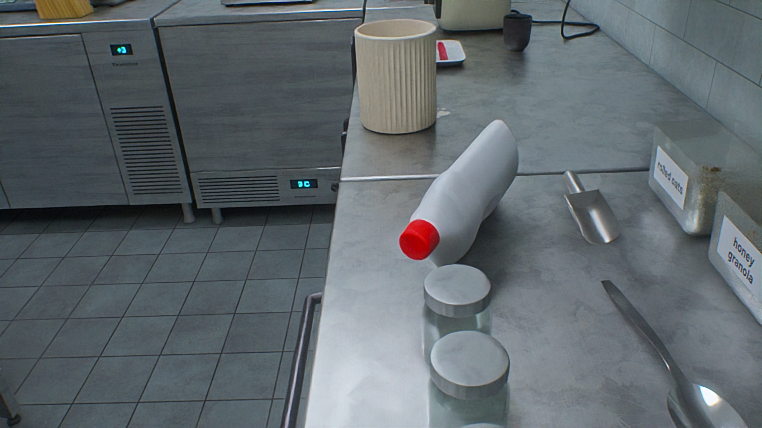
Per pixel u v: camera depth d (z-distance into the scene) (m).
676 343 0.624
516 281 0.728
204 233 2.606
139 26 2.200
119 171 2.503
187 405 1.763
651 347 0.621
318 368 0.615
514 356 0.619
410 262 0.773
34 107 2.362
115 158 2.473
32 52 2.254
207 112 2.374
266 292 2.223
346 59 2.269
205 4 2.370
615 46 1.605
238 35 2.225
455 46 1.630
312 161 2.479
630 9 1.539
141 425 1.705
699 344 0.621
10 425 1.721
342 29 2.214
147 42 2.237
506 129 0.831
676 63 1.297
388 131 1.139
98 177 2.516
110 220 2.740
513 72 1.443
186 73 2.296
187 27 2.210
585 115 1.185
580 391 0.574
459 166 0.723
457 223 0.681
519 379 0.591
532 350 0.625
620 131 1.110
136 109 2.367
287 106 2.362
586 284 0.717
